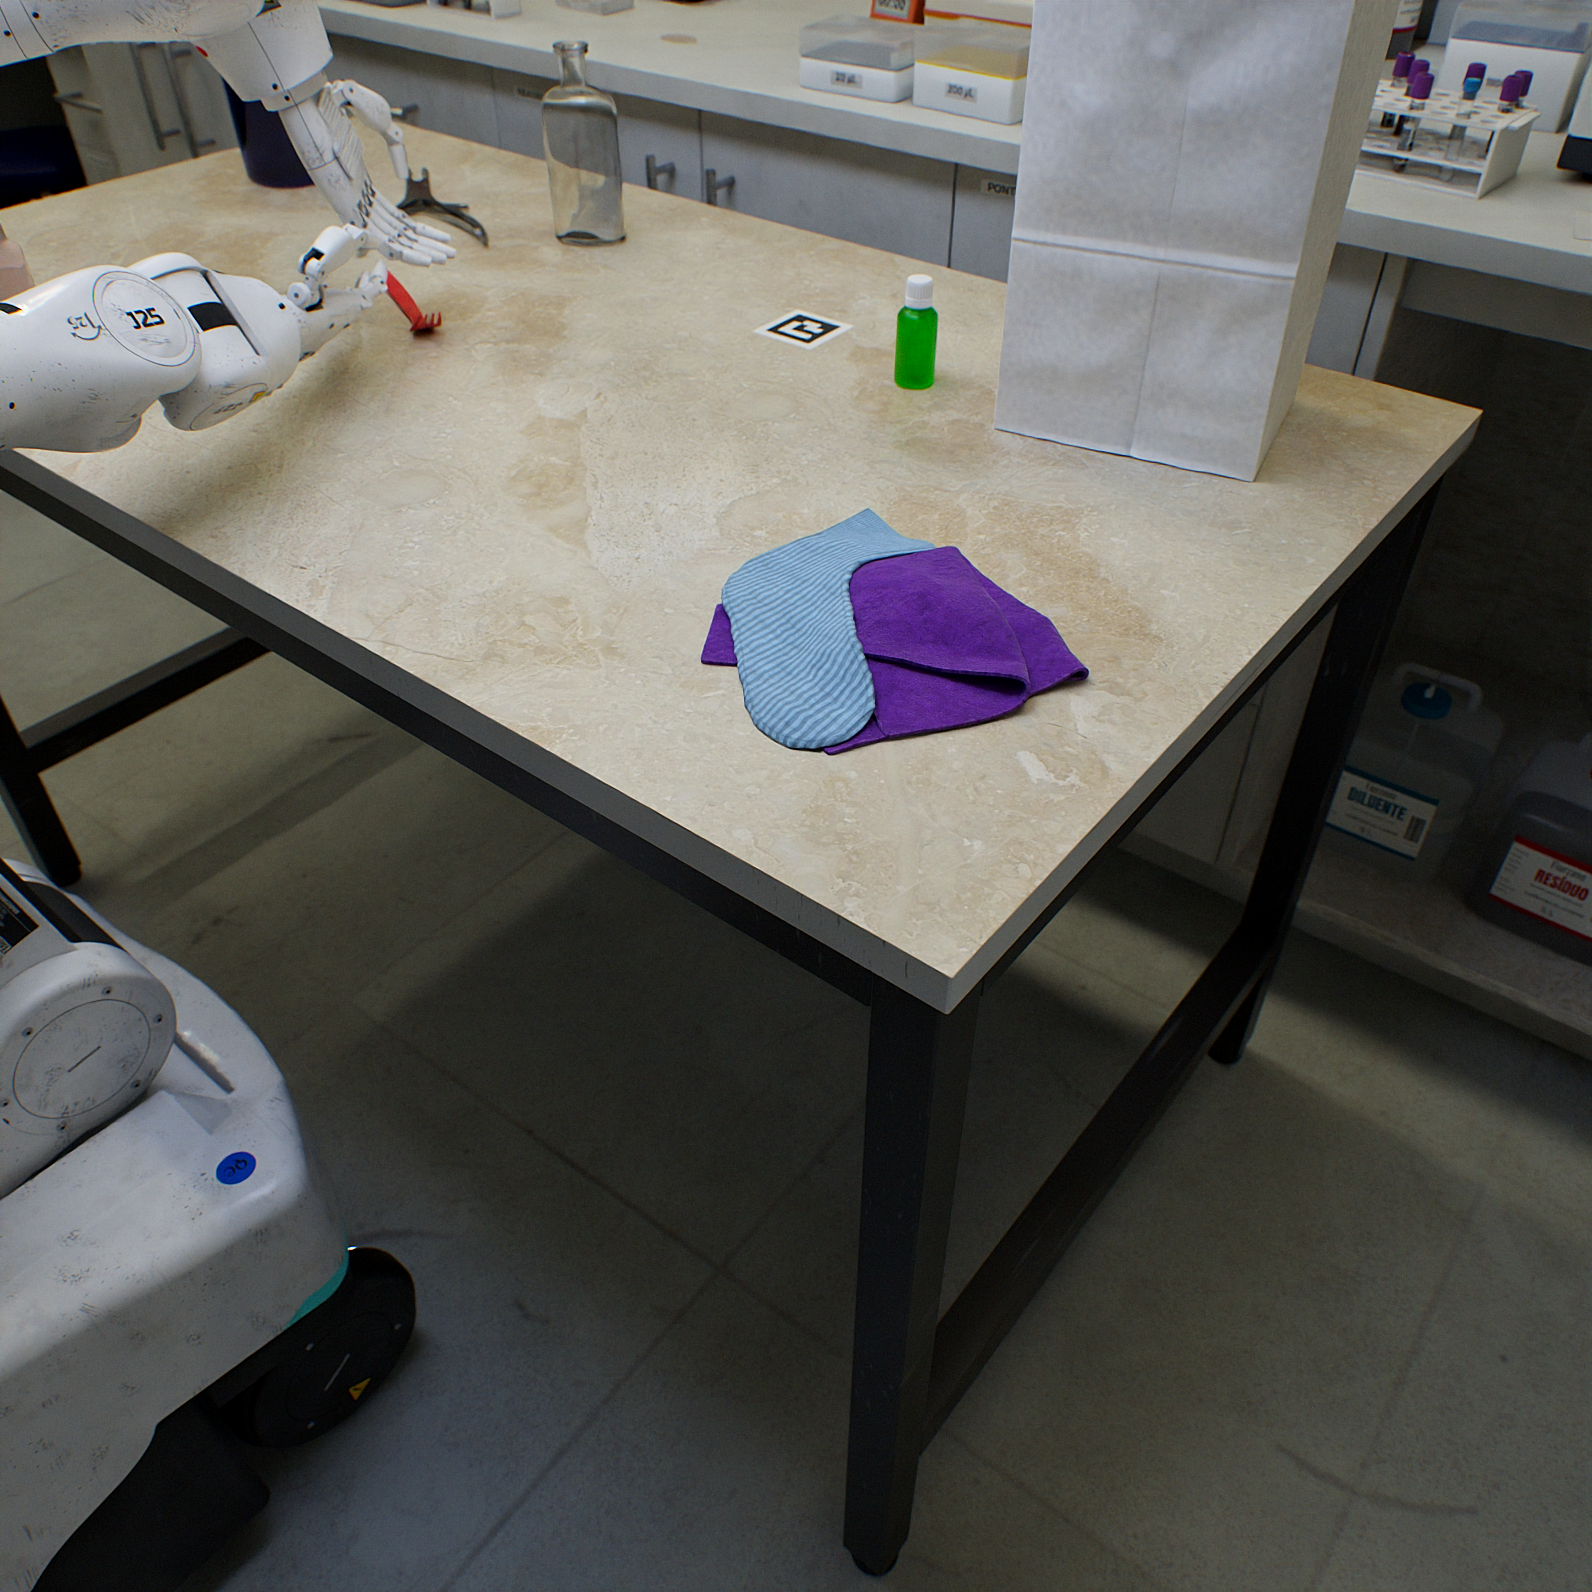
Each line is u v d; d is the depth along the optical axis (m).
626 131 1.643
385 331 1.207
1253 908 1.431
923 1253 0.825
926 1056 0.691
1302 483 0.987
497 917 1.770
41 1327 0.948
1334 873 1.660
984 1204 1.446
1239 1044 1.550
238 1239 1.017
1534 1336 1.332
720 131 1.559
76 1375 0.970
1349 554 0.914
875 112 1.404
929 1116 0.721
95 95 2.478
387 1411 1.279
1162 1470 1.236
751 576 0.878
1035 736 0.762
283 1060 1.594
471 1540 1.192
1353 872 1.662
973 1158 1.489
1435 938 1.577
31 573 2.422
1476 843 1.701
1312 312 1.024
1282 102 0.832
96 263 1.339
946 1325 1.110
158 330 0.837
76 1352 0.963
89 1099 1.063
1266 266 0.895
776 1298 1.365
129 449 1.033
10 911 0.979
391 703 0.871
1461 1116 1.530
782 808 0.716
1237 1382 1.298
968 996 0.689
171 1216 1.012
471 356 1.164
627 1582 1.166
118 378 0.807
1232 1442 1.255
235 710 2.112
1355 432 1.050
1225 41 0.826
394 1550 1.186
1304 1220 1.430
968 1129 1.518
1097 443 1.024
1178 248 0.913
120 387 0.811
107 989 1.030
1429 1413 1.275
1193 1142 1.504
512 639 0.837
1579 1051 1.591
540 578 0.891
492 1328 1.341
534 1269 1.389
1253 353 0.934
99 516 0.994
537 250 1.364
